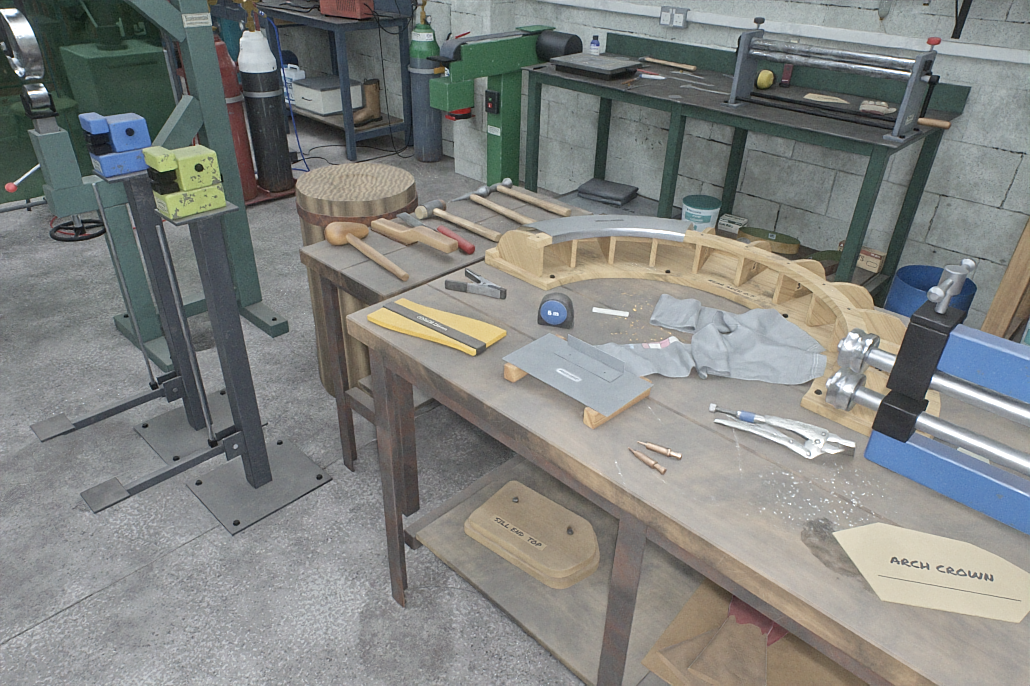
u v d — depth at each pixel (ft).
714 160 12.363
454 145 15.878
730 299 5.145
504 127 13.324
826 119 9.129
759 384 4.241
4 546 6.682
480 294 5.128
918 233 10.520
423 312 4.787
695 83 10.830
